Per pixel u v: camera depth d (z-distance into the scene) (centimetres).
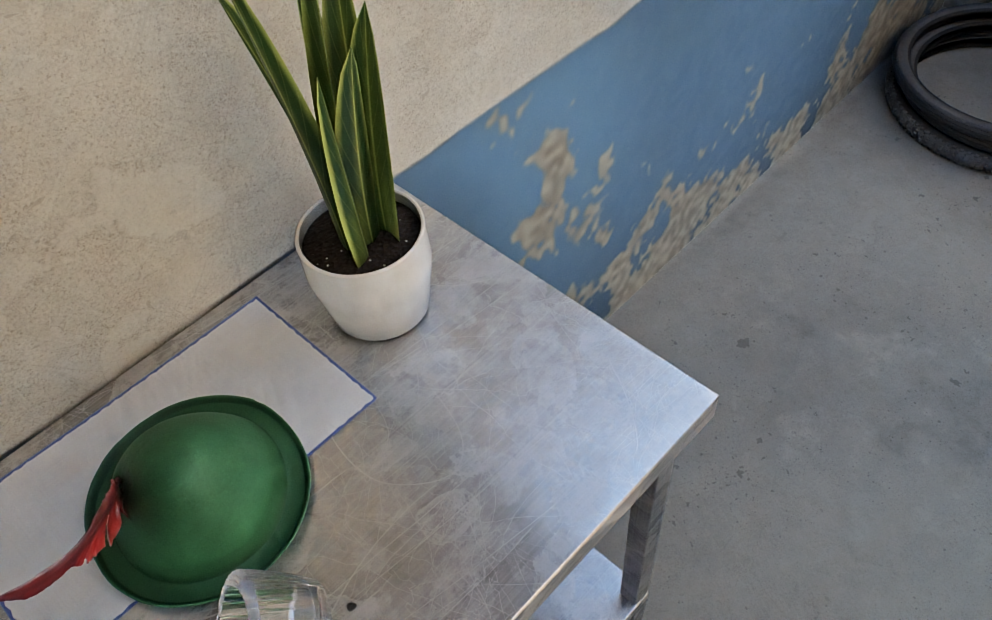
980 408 187.1
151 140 88.9
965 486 176.1
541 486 88.6
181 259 100.4
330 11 79.0
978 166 229.9
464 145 129.1
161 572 83.0
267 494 85.7
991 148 226.0
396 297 94.4
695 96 179.1
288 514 88.1
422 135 120.7
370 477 90.6
